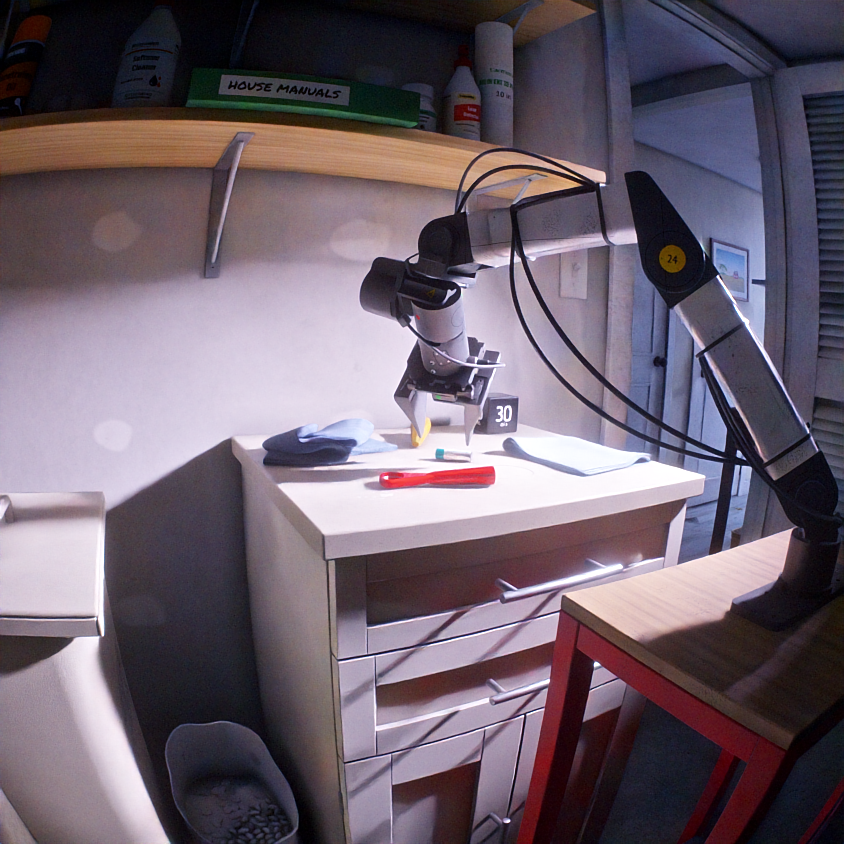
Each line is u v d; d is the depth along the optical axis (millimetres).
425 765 654
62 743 424
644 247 545
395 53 971
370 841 636
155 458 890
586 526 709
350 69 939
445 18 958
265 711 993
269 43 863
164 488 902
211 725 904
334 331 1003
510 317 1159
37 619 404
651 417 503
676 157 3228
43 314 771
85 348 813
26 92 546
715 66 1842
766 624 469
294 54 888
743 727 351
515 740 718
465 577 646
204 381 913
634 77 2148
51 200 745
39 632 404
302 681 711
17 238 727
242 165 862
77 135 592
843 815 830
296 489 671
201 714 967
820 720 319
